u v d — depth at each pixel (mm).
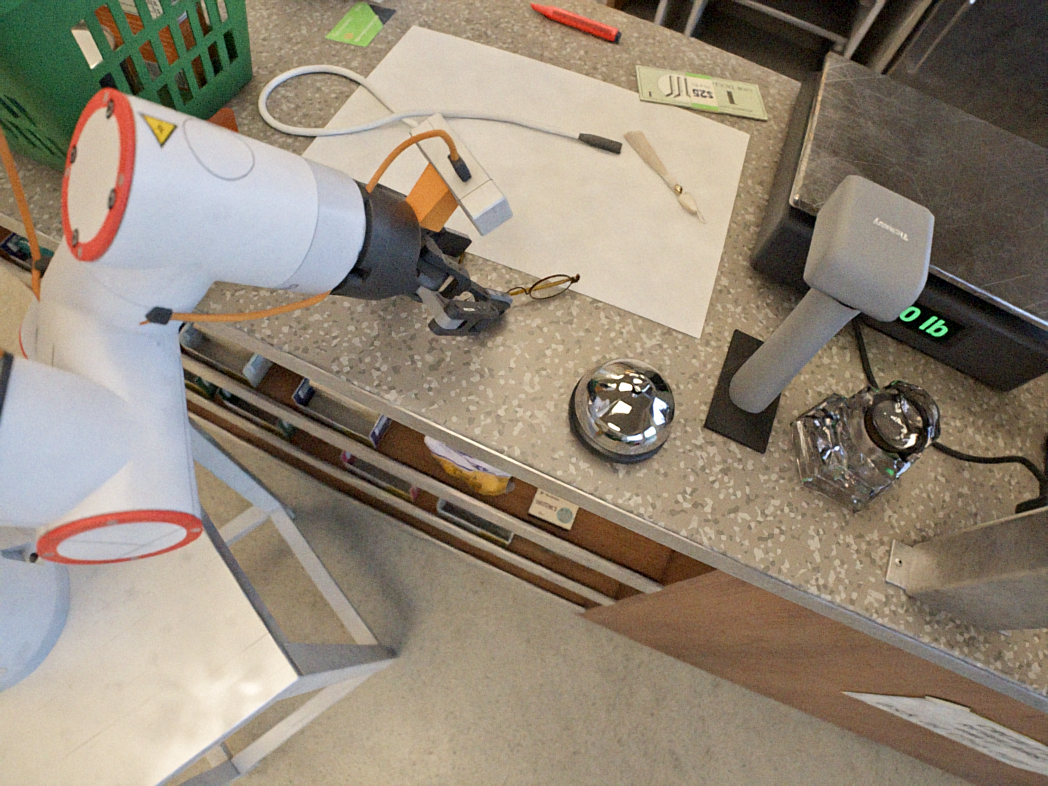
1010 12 1217
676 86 641
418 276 388
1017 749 635
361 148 560
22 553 428
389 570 1260
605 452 441
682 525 436
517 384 471
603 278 520
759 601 542
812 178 449
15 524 227
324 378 476
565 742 1146
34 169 522
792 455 468
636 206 559
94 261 240
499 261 517
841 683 721
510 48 648
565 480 443
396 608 1228
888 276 318
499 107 601
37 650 409
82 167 242
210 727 416
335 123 572
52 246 512
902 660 519
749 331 513
